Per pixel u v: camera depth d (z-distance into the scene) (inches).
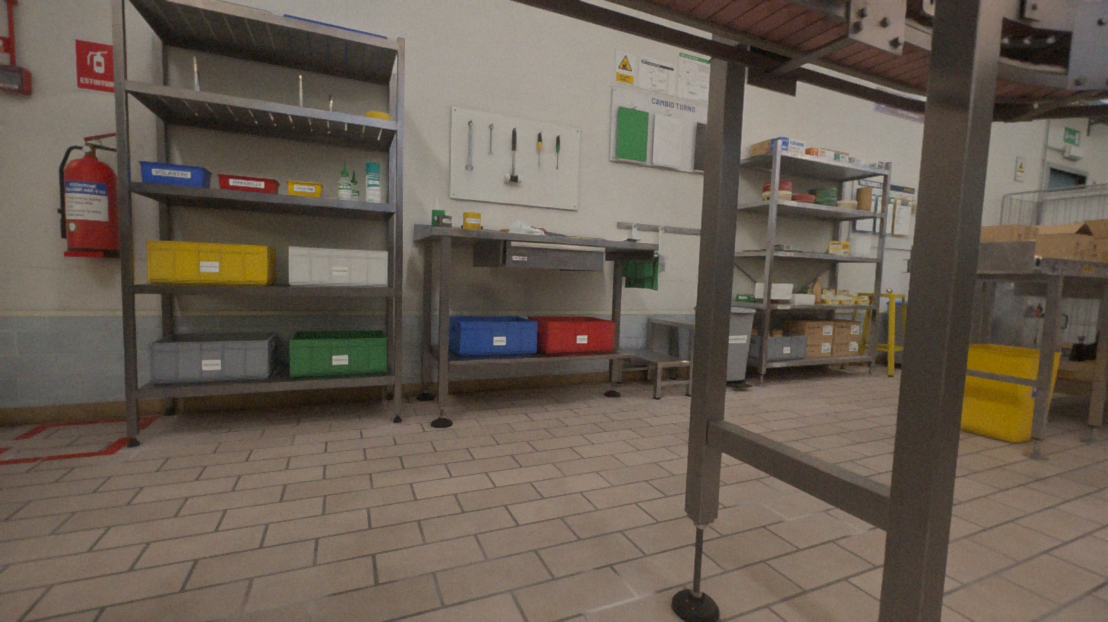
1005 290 164.27
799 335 136.00
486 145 106.08
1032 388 85.75
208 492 57.57
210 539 47.79
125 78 67.27
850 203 136.71
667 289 130.27
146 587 40.45
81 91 78.53
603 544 49.28
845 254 138.21
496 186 107.80
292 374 80.67
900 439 24.42
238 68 86.91
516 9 106.80
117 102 66.82
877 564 47.39
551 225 114.69
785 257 146.36
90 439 73.20
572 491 61.13
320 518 52.49
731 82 35.72
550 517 54.39
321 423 84.34
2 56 74.46
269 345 80.48
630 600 40.88
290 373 80.47
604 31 116.05
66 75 77.63
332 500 56.63
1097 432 94.86
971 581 45.15
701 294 37.97
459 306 107.23
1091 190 188.60
